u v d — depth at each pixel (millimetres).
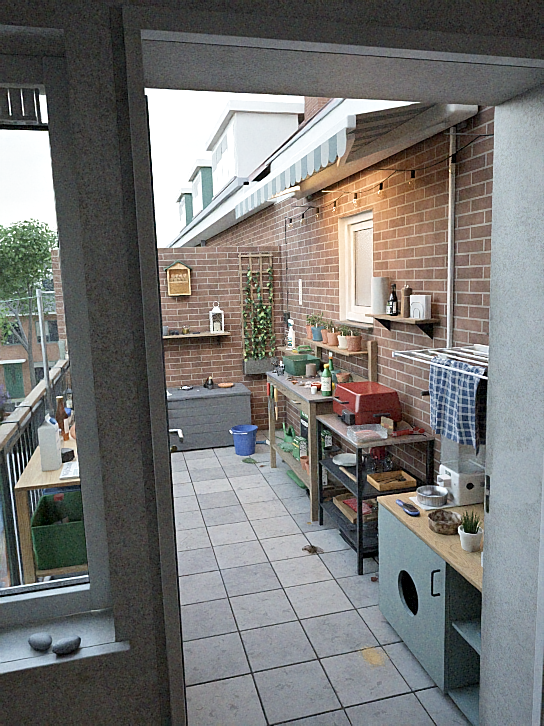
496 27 1200
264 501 4246
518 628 1561
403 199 3297
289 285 5772
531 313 1421
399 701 2214
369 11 1126
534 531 1468
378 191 3611
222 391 5633
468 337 2756
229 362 6022
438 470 3126
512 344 1501
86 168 1035
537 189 1370
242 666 2443
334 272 4485
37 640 1154
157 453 1092
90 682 1177
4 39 1027
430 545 2196
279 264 6009
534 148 1370
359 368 4125
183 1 1036
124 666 1191
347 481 3323
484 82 1311
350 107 3825
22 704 1147
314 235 4896
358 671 2389
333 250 4472
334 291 4515
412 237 3225
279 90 1320
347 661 2453
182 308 5814
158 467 1097
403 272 3360
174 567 1134
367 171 3751
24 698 1146
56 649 1132
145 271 1038
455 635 2158
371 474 3319
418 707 2180
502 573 1614
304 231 5162
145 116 1001
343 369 4320
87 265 1059
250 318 6012
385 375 3703
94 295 1070
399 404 3331
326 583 3080
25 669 1103
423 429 3200
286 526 3801
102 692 1187
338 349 4036
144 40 1023
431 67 1204
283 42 1053
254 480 4686
